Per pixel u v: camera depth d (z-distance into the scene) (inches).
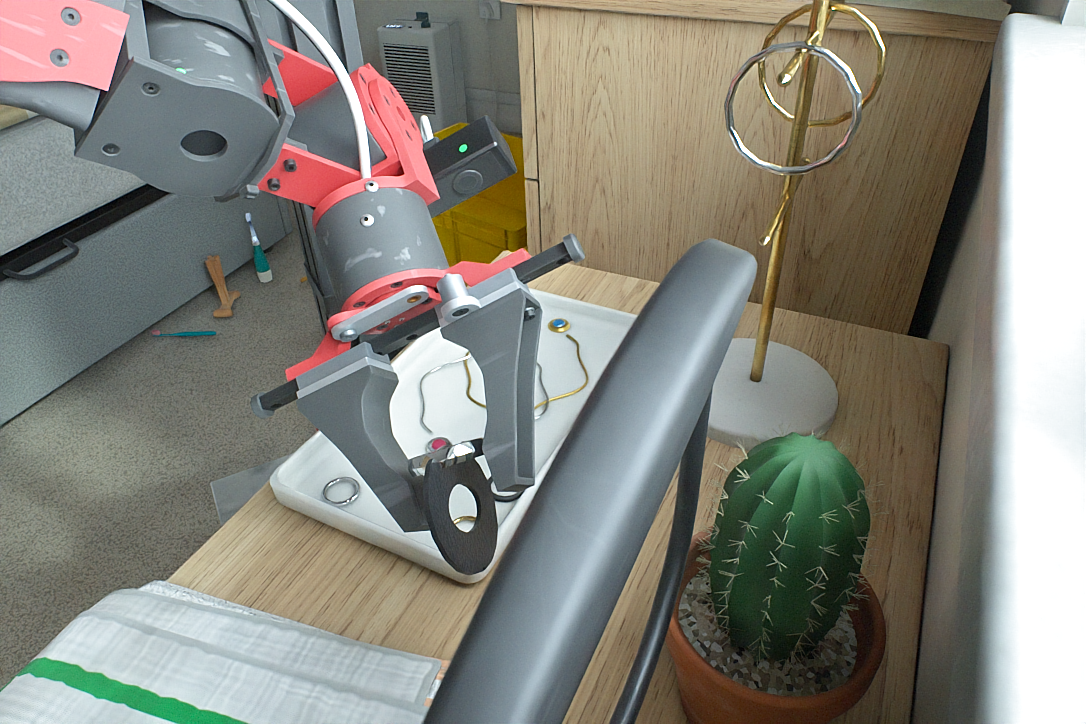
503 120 118.23
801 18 26.19
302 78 15.48
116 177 69.05
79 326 69.04
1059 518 6.49
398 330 14.30
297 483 18.86
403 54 108.63
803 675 12.11
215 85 11.79
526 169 35.03
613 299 25.35
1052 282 9.38
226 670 14.53
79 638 15.13
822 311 32.49
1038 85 14.92
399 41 107.73
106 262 69.94
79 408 68.95
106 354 72.30
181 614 15.67
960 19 24.25
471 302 13.21
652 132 31.33
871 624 12.33
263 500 18.76
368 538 17.23
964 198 31.45
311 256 23.50
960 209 31.95
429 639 15.59
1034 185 11.49
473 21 111.97
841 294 31.69
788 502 10.32
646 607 16.01
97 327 70.69
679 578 11.22
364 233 13.83
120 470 62.49
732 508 11.03
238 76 12.47
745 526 10.82
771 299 19.14
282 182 13.99
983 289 10.40
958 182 36.88
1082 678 5.37
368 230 13.84
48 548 56.29
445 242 80.11
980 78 25.31
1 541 56.97
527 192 35.71
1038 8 23.41
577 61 31.02
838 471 10.39
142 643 15.03
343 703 13.93
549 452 19.47
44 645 49.90
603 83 31.07
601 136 32.41
